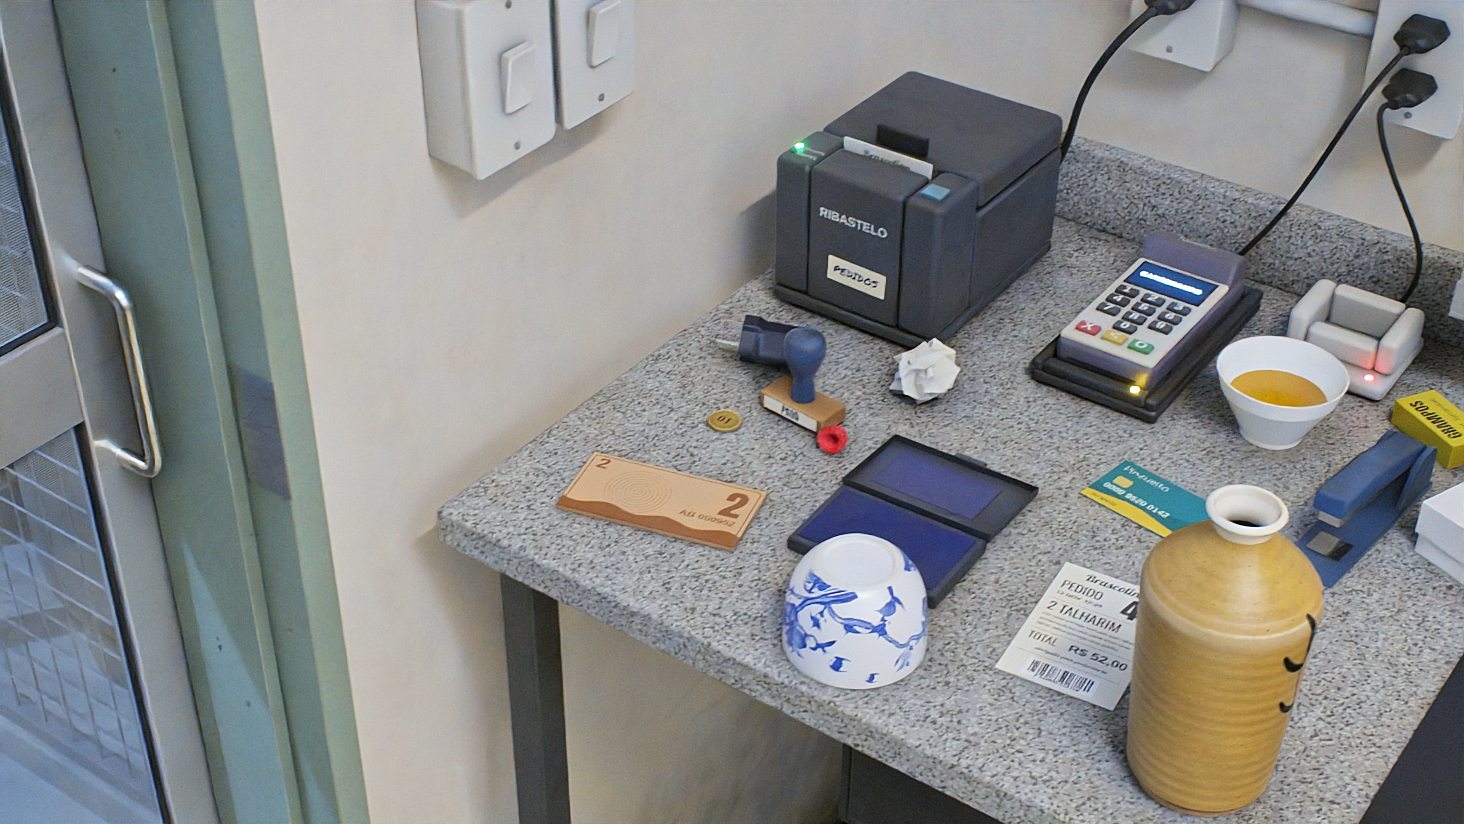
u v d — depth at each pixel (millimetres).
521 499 1343
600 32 1288
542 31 1247
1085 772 1138
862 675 1186
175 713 1445
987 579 1278
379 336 1289
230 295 1197
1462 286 1366
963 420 1422
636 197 1480
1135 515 1331
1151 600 1047
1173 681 1054
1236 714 1050
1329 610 1255
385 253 1265
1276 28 1566
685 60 1471
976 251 1487
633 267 1509
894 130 1480
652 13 1416
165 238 1188
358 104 1198
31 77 1150
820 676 1194
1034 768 1140
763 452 1389
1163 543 1067
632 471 1363
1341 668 1211
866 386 1457
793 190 1484
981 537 1298
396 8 1196
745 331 1463
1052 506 1341
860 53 1686
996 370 1475
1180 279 1501
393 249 1271
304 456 1262
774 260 1686
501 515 1328
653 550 1299
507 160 1263
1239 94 1612
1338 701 1187
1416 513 1338
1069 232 1644
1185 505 1341
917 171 1462
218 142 1131
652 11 1415
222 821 1523
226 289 1197
